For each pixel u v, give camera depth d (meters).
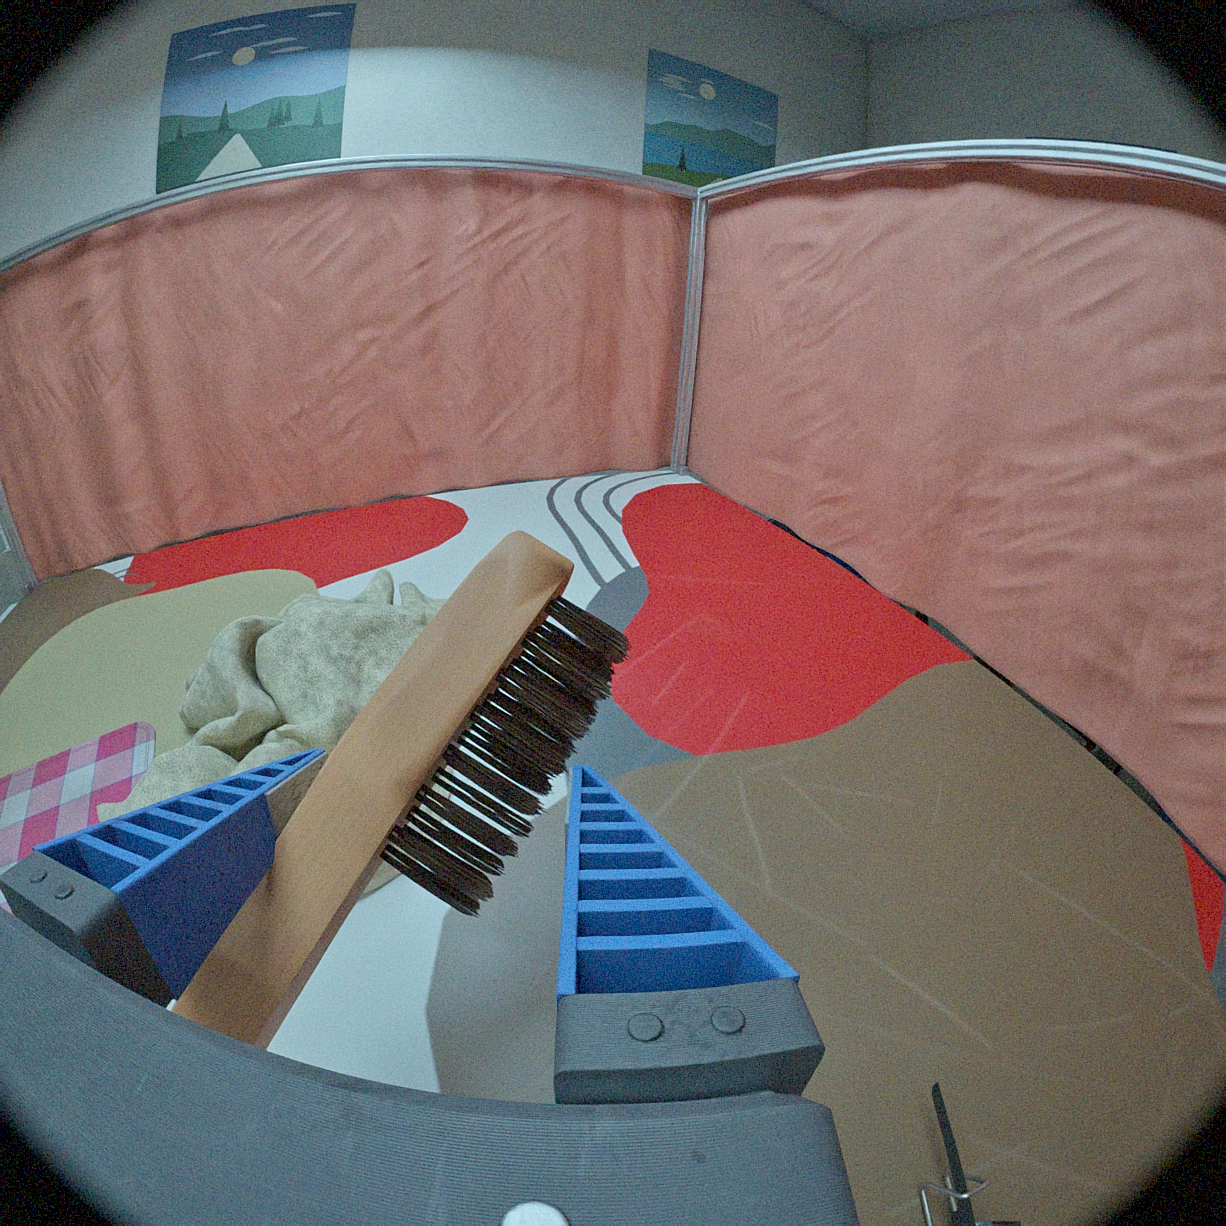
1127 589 0.291
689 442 0.931
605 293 0.726
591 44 0.687
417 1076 0.155
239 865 0.086
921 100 0.792
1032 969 0.181
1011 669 0.423
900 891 0.246
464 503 0.750
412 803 0.124
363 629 0.359
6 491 0.400
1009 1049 0.145
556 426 0.816
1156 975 0.141
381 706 0.122
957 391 0.412
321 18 0.424
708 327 0.787
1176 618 0.250
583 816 0.110
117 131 0.359
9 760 0.228
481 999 0.195
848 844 0.279
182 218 0.380
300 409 0.630
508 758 0.140
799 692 0.408
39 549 0.480
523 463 0.839
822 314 0.561
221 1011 0.075
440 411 0.730
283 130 0.576
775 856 0.274
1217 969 0.115
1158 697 0.271
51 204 0.361
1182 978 0.128
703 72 0.802
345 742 0.116
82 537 0.518
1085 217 0.214
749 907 0.245
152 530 0.590
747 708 0.389
